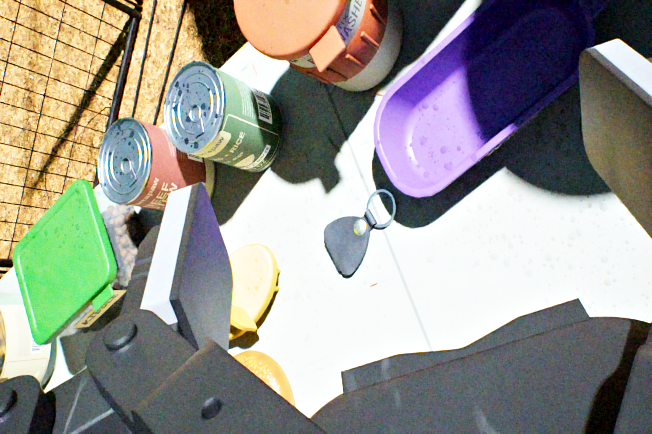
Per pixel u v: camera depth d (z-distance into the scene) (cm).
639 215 11.8
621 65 11.7
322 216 67.6
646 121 10.7
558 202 56.0
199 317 11.3
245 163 68.6
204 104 62.7
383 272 63.7
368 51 58.8
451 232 60.5
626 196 12.2
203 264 12.3
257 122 66.2
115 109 186.9
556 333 7.5
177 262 11.2
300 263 68.5
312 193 68.4
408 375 7.7
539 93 57.1
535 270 56.5
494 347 7.7
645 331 7.2
